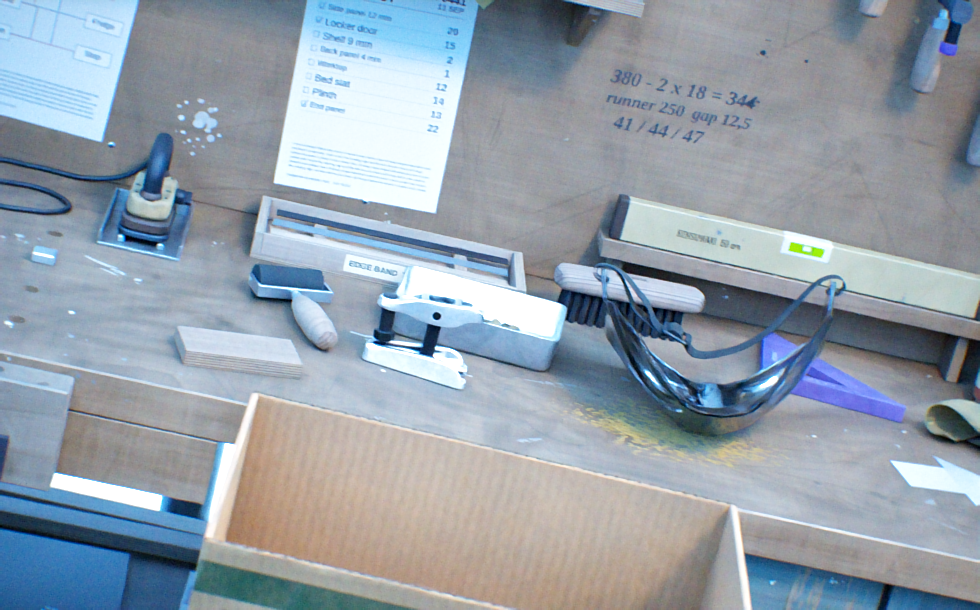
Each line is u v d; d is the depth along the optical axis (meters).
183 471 2.803
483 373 3.033
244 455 1.587
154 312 2.965
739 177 3.372
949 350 3.421
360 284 3.221
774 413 3.141
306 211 3.351
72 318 2.889
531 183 3.369
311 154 3.350
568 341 3.207
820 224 3.395
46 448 2.713
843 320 3.440
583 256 3.403
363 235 3.363
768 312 3.434
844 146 3.361
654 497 1.592
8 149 3.341
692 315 3.418
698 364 3.242
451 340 3.075
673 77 3.326
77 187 3.311
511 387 3.012
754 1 3.296
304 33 3.298
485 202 3.377
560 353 3.160
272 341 2.917
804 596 2.895
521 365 3.078
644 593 1.612
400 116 3.336
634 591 1.612
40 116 3.327
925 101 3.343
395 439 1.585
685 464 2.916
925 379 3.399
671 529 1.598
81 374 2.764
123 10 3.284
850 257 3.369
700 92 3.333
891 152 3.365
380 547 1.608
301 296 3.047
